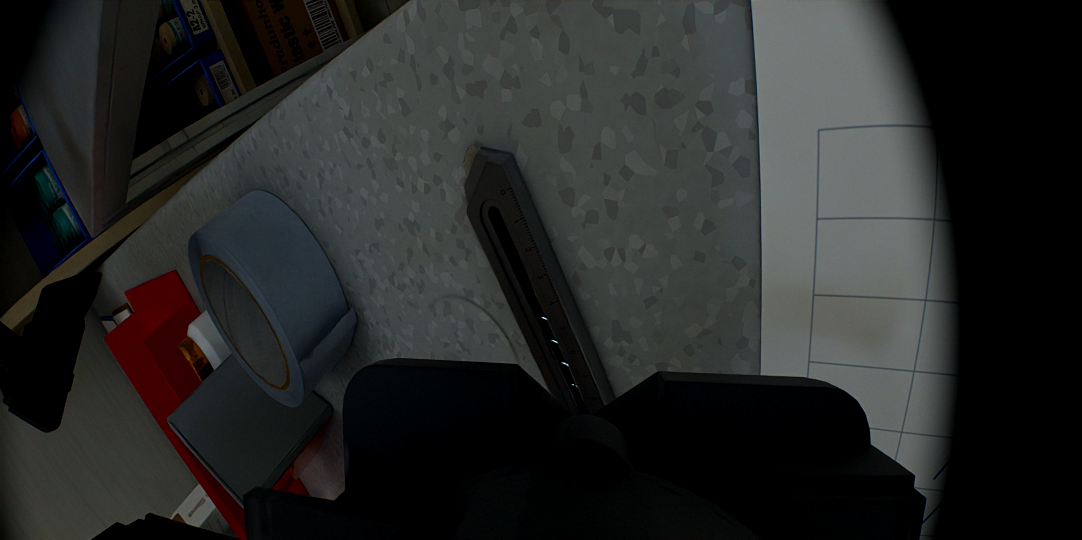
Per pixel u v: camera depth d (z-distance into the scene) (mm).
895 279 108
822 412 54
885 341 116
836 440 53
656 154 133
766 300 134
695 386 58
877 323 116
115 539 75
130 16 277
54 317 191
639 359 175
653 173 137
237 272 245
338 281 274
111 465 1079
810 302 126
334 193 234
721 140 121
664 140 130
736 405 57
